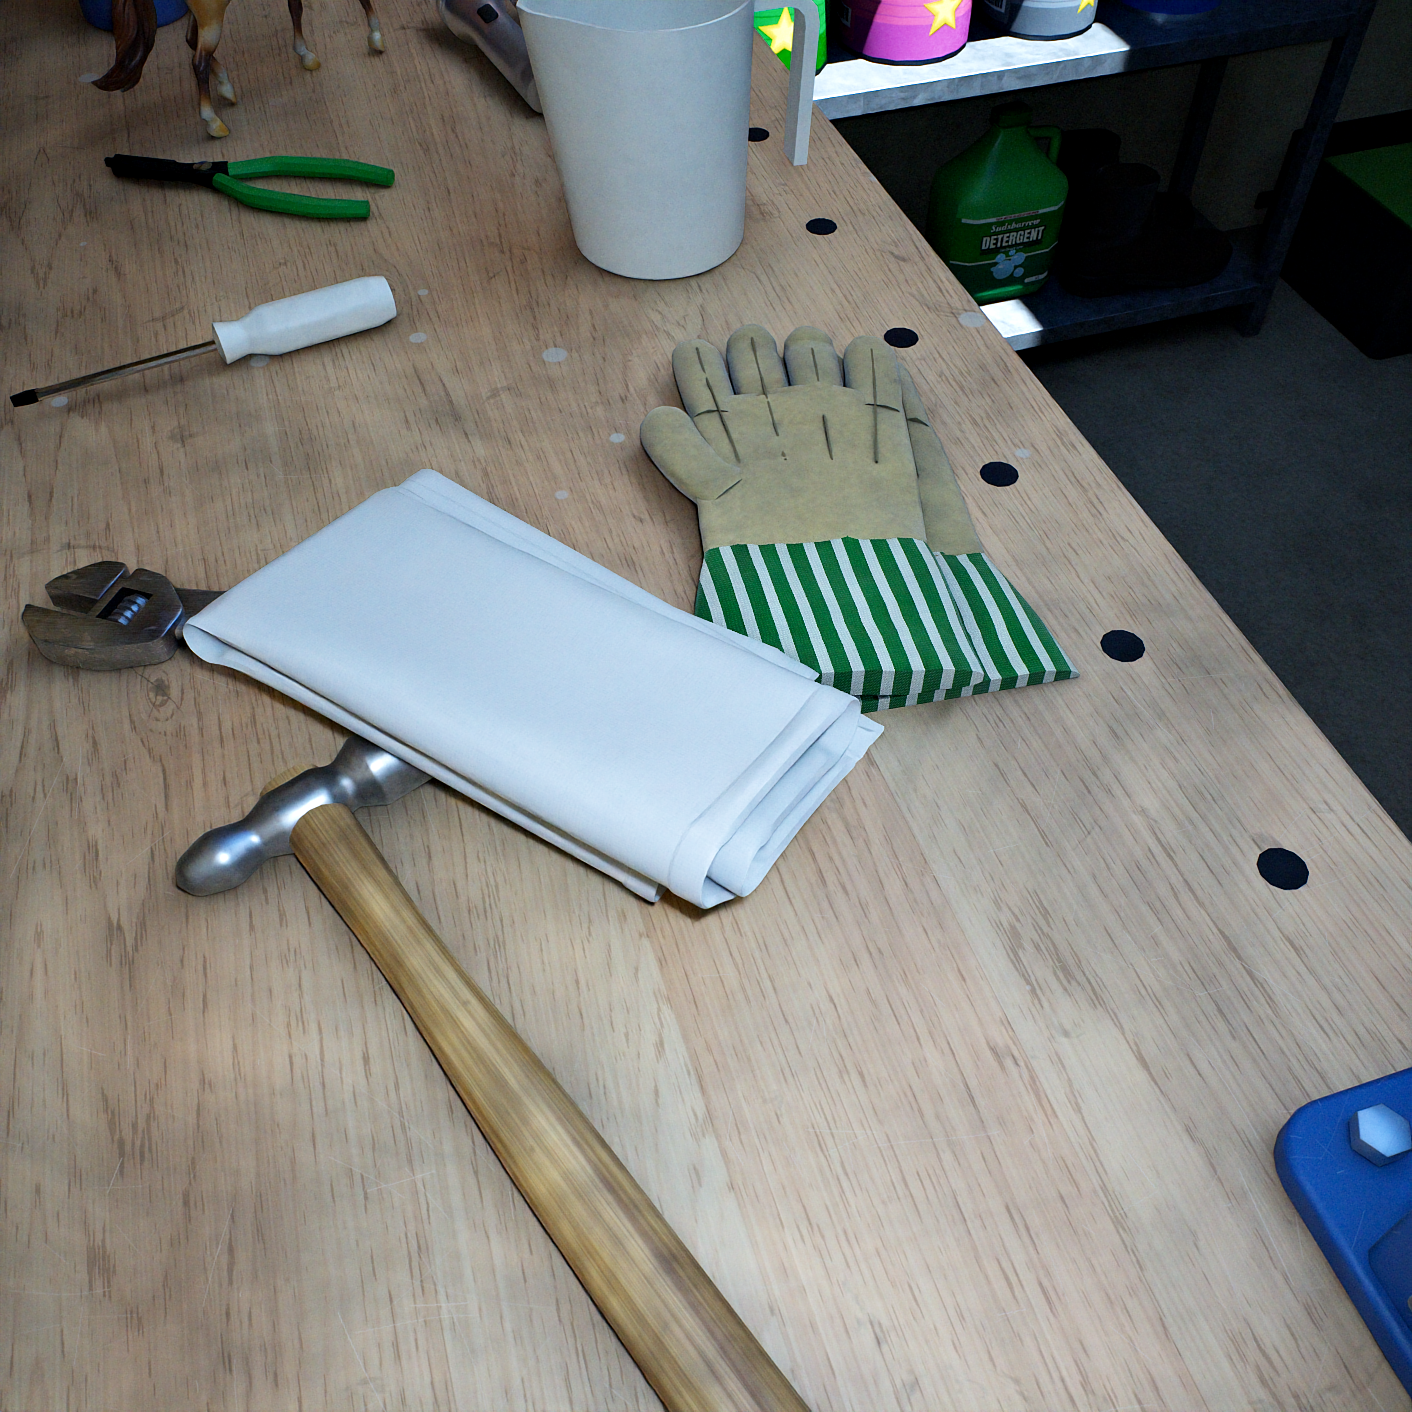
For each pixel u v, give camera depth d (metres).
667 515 0.631
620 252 0.748
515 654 0.479
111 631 0.563
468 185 0.831
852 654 0.537
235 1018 0.463
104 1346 0.394
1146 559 0.609
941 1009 0.463
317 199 0.799
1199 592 0.595
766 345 0.686
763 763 0.432
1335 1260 0.401
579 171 0.725
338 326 0.713
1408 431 2.061
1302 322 2.252
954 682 0.540
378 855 0.484
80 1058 0.454
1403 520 1.929
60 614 0.570
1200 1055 0.451
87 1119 0.439
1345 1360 0.389
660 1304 0.377
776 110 0.893
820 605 0.557
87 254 0.783
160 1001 0.467
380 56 0.950
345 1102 0.443
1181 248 2.108
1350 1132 0.418
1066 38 1.778
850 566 0.574
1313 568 1.865
